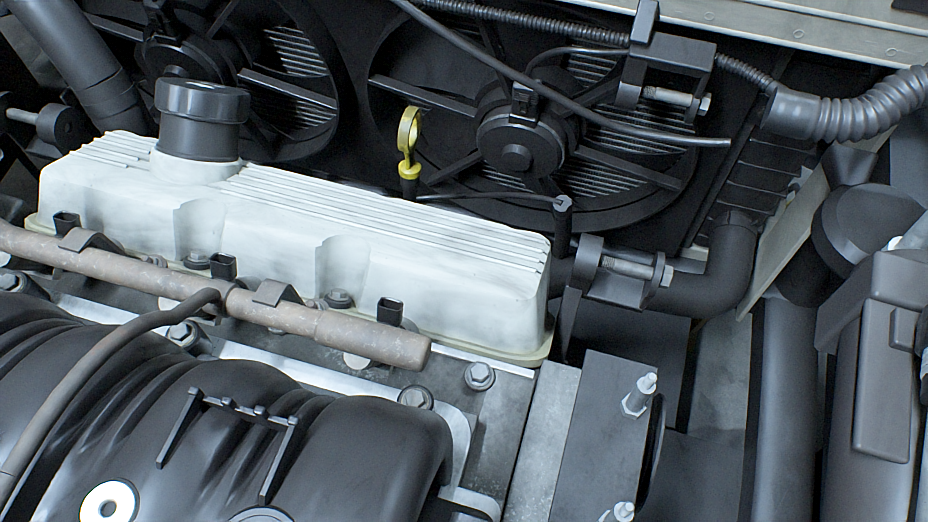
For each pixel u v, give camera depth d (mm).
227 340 441
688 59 511
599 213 817
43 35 552
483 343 486
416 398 390
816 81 613
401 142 560
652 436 468
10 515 264
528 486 417
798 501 786
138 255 516
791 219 756
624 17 572
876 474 377
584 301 976
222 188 535
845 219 552
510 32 633
